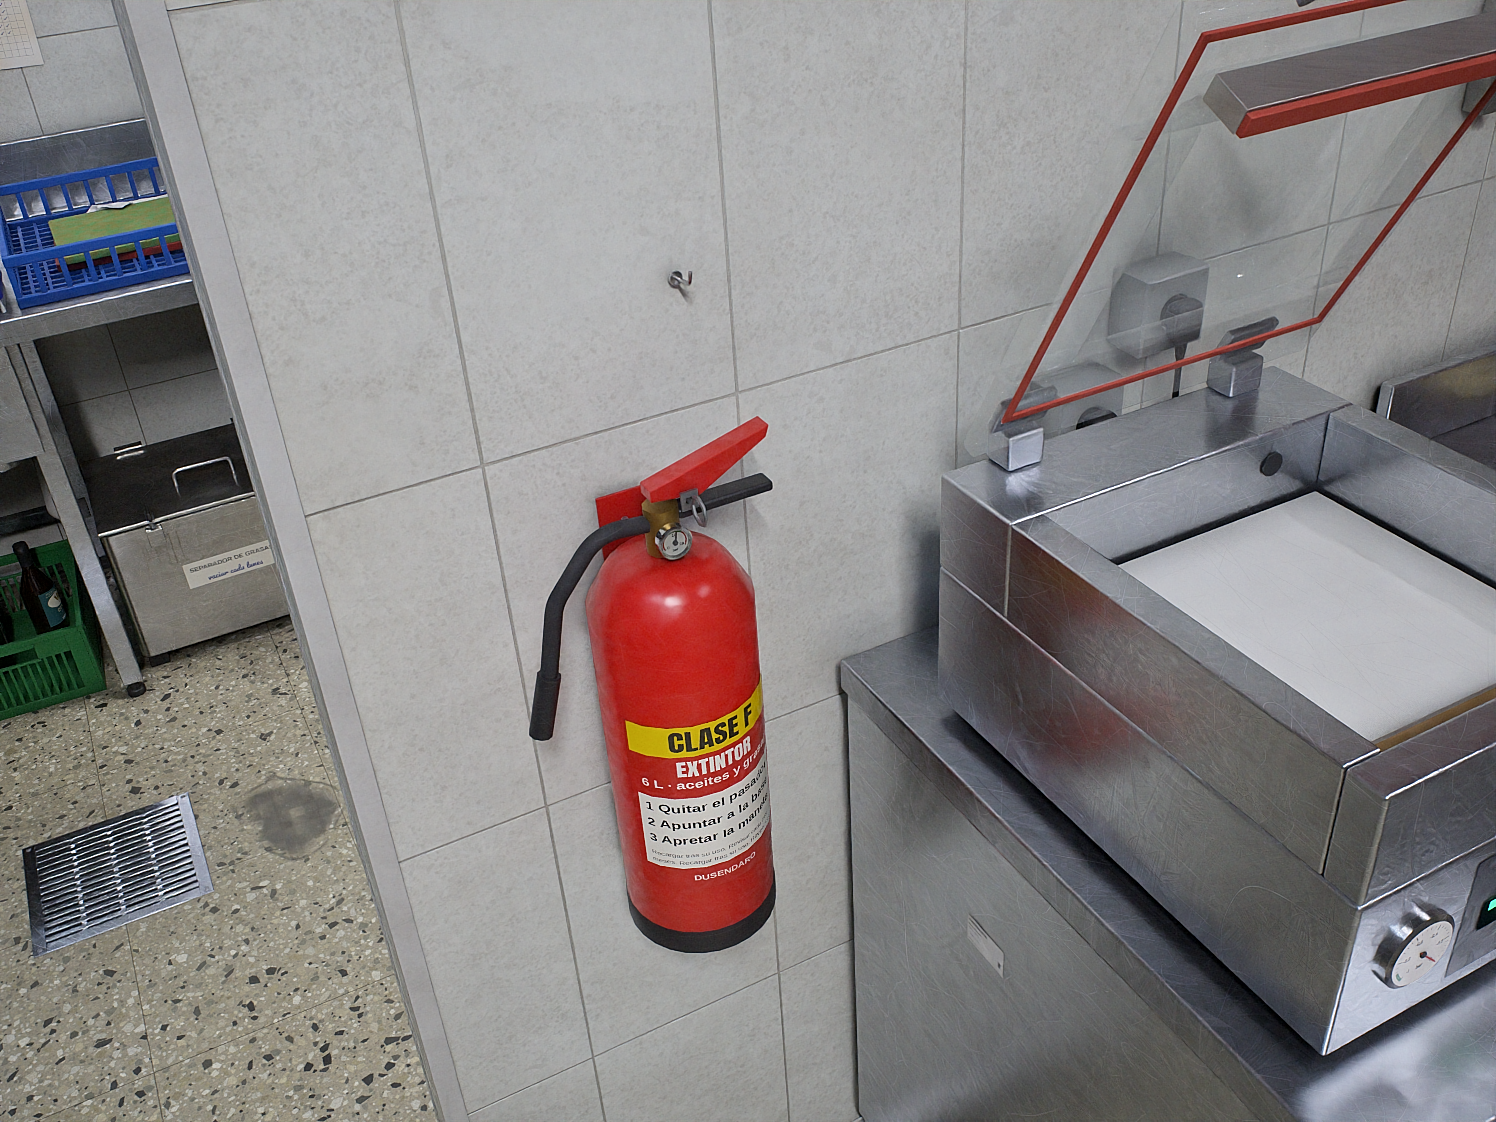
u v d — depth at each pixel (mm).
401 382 1151
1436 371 1739
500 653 1323
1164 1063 1142
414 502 1207
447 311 1141
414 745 1326
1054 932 1244
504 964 1516
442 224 1105
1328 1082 1021
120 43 2998
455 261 1124
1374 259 1642
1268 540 1282
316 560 1190
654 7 1104
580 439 1256
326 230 1066
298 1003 2259
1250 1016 1074
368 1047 2177
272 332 1082
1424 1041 1045
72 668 3073
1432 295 1723
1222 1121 1091
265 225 1043
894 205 1295
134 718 2918
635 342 1235
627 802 1318
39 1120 2103
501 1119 1631
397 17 1020
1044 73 1304
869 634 1541
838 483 1419
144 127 3071
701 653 1200
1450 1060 1030
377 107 1042
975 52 1259
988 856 1315
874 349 1362
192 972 2328
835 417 1378
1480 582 1207
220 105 991
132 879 2518
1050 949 1260
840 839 1680
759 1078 1828
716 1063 1771
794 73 1186
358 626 1238
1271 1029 1063
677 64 1134
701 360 1275
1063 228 1401
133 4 936
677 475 1183
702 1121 1814
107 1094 2134
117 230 2768
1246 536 1290
